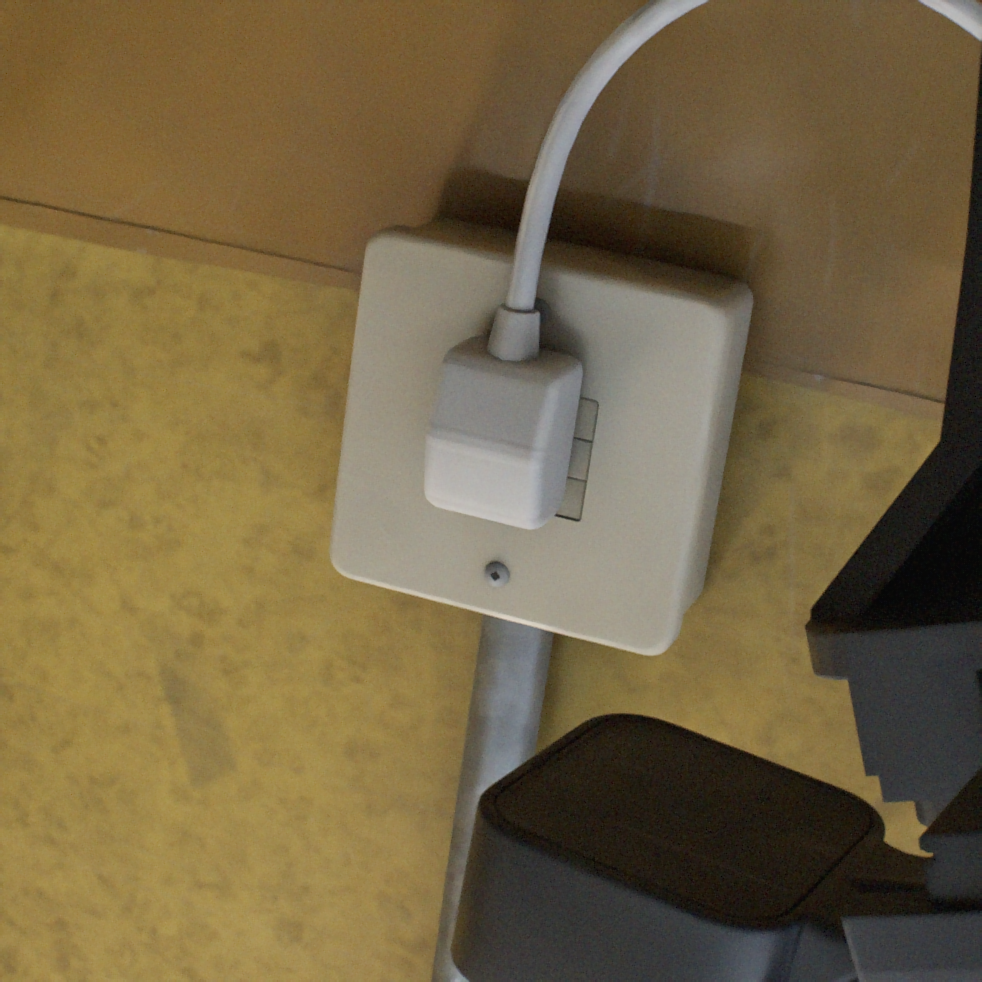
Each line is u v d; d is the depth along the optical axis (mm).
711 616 519
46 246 549
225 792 573
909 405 491
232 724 567
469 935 285
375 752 556
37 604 577
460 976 541
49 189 545
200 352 543
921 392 490
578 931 276
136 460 556
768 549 510
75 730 583
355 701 554
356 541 504
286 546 549
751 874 279
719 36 484
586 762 300
